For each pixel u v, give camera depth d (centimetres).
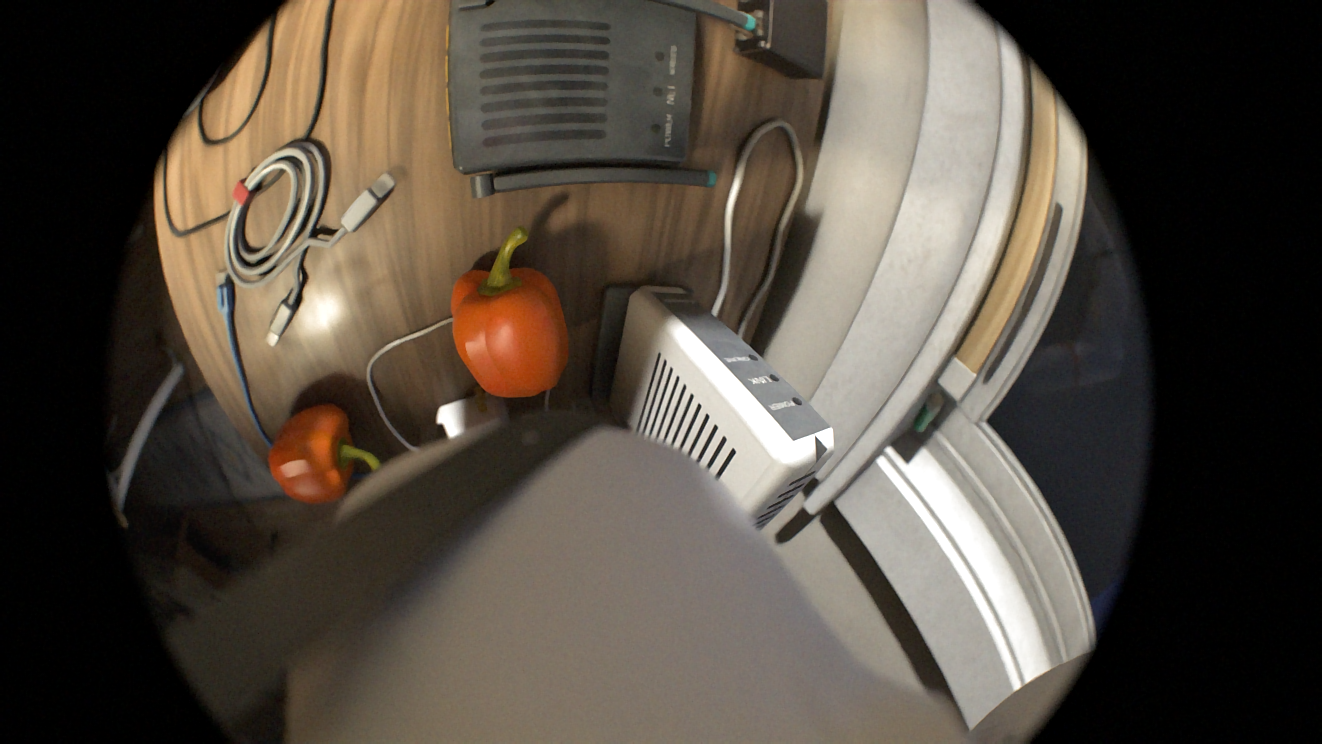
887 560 21.0
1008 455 15.0
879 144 15.3
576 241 20.4
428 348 21.0
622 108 12.4
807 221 25.8
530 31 7.6
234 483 71.2
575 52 9.3
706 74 13.8
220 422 55.1
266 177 6.7
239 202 5.8
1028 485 12.3
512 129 11.4
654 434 22.5
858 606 25.1
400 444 25.5
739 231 24.4
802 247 27.4
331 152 8.9
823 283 26.4
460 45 6.9
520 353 16.4
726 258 25.4
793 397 14.9
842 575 27.8
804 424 13.5
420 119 10.6
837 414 26.4
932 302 15.6
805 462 12.6
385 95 8.4
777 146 19.3
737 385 15.1
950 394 15.4
